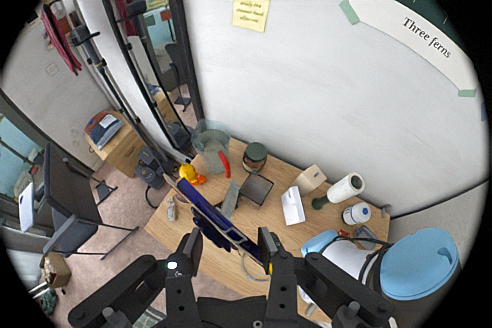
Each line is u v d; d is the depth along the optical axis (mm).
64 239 615
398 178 323
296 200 372
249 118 495
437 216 231
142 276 56
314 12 179
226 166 396
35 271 522
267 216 456
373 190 426
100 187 1310
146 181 1208
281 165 548
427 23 74
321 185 508
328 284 53
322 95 303
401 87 180
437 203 259
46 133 728
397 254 78
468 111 89
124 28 364
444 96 122
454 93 101
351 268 139
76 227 689
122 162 1189
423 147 215
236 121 542
